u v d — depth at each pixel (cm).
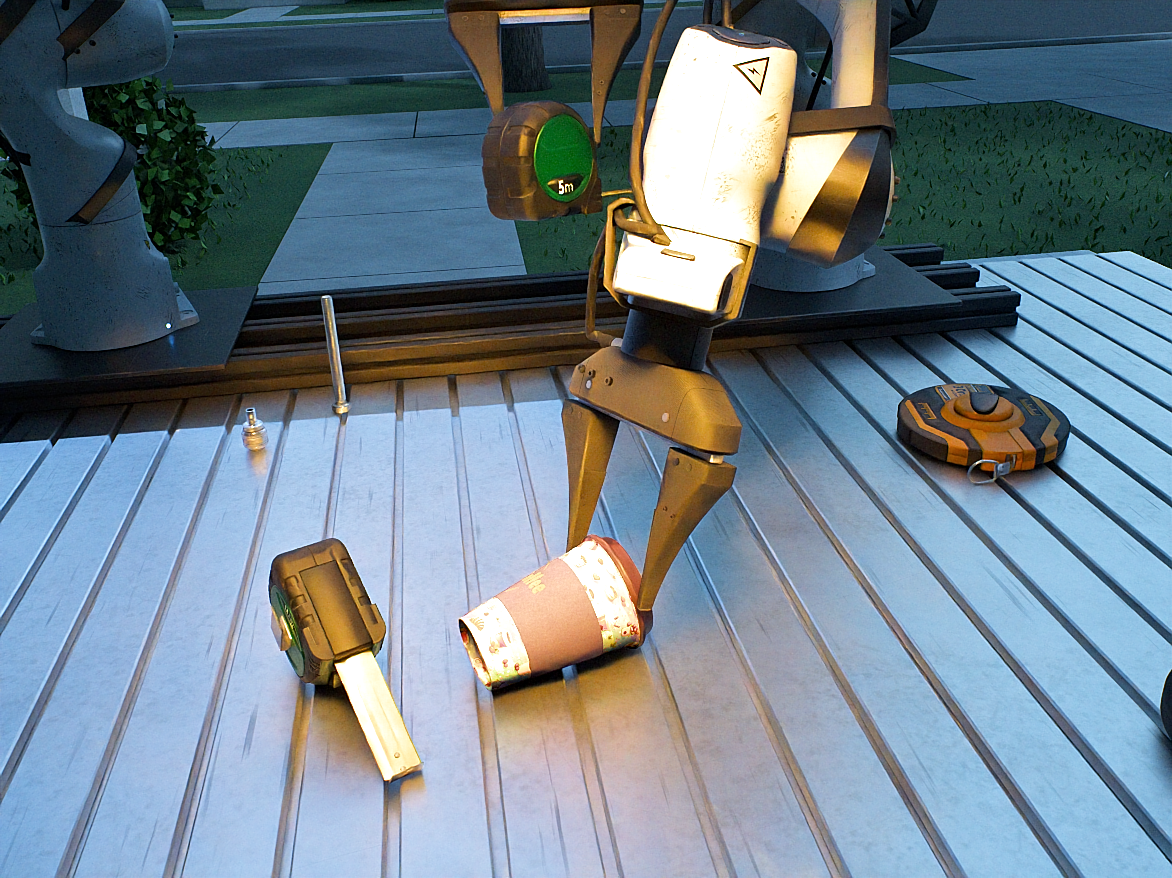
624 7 84.7
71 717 71.9
